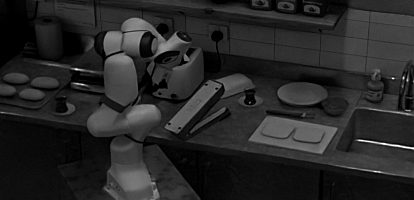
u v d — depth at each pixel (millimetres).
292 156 4200
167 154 4360
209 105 4303
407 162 4176
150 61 4652
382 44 4570
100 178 4002
